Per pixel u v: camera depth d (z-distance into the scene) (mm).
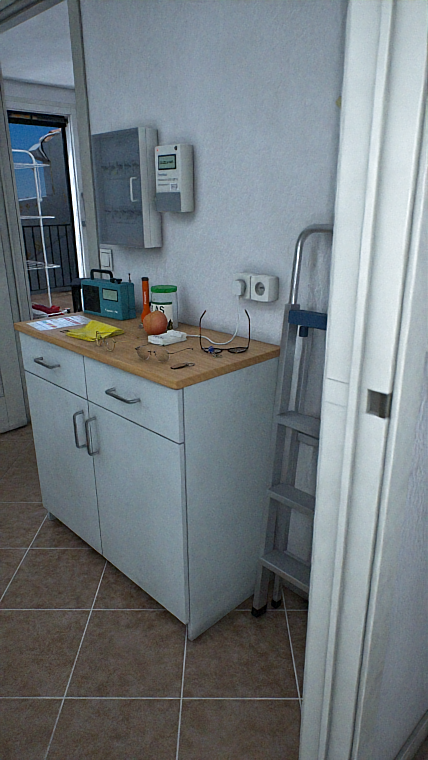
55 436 1881
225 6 1409
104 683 1438
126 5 1680
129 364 1396
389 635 941
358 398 731
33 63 4517
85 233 5785
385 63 590
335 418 775
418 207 623
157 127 1713
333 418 777
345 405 756
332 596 852
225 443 1463
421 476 865
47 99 5159
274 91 1363
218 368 1362
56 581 1825
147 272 1938
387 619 877
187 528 1437
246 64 1405
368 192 641
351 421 742
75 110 5379
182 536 1433
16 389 2981
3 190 2717
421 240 638
